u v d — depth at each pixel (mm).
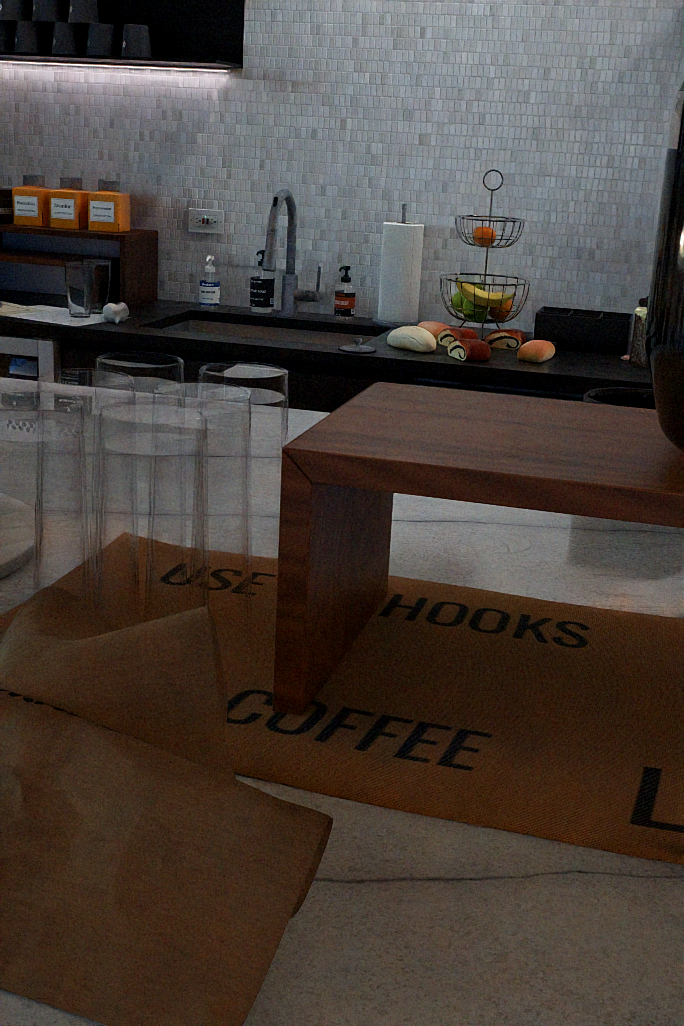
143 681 576
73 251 3966
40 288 3948
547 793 646
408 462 660
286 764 661
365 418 755
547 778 661
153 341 3287
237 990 469
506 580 962
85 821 519
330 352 3169
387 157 3664
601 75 3452
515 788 649
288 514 686
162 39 3739
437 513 1125
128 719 571
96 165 3905
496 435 729
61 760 536
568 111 3499
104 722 566
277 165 3756
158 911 488
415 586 934
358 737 696
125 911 489
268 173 3769
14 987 479
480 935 530
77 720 548
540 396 3080
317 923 532
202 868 498
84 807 524
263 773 651
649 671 805
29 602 657
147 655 578
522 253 3636
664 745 706
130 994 469
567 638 851
